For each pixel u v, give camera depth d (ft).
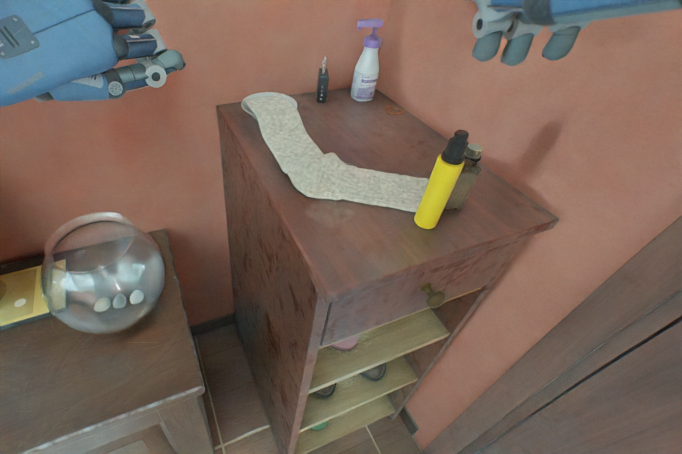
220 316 4.167
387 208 1.664
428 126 2.283
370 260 1.423
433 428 3.148
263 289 2.330
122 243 2.768
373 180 1.782
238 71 2.379
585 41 1.494
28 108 2.062
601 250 1.605
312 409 2.725
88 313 2.305
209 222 3.155
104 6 1.335
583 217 1.639
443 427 3.006
